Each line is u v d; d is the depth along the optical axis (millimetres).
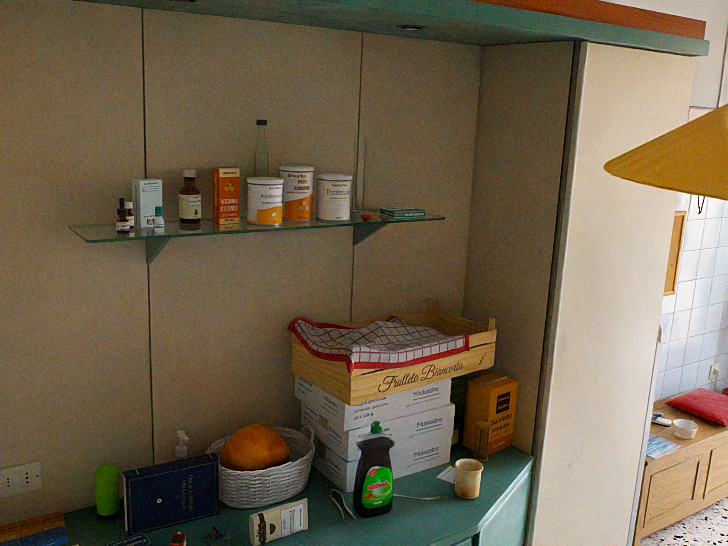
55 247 1760
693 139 465
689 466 3088
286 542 1829
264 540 1806
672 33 2239
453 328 2402
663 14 2195
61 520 1833
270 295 2130
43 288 1765
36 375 1799
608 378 2485
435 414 2200
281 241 2112
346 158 2177
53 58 1667
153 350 1961
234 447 1972
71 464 1899
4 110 1633
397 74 2215
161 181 1786
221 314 2053
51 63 1667
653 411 3349
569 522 2541
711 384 3749
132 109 1793
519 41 2185
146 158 1839
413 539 1866
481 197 2457
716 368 3711
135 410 1969
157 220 1714
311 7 1633
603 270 2339
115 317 1882
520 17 1854
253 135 1991
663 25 2206
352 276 2288
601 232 2291
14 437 1801
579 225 2223
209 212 1967
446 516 1979
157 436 2022
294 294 2176
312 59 2042
